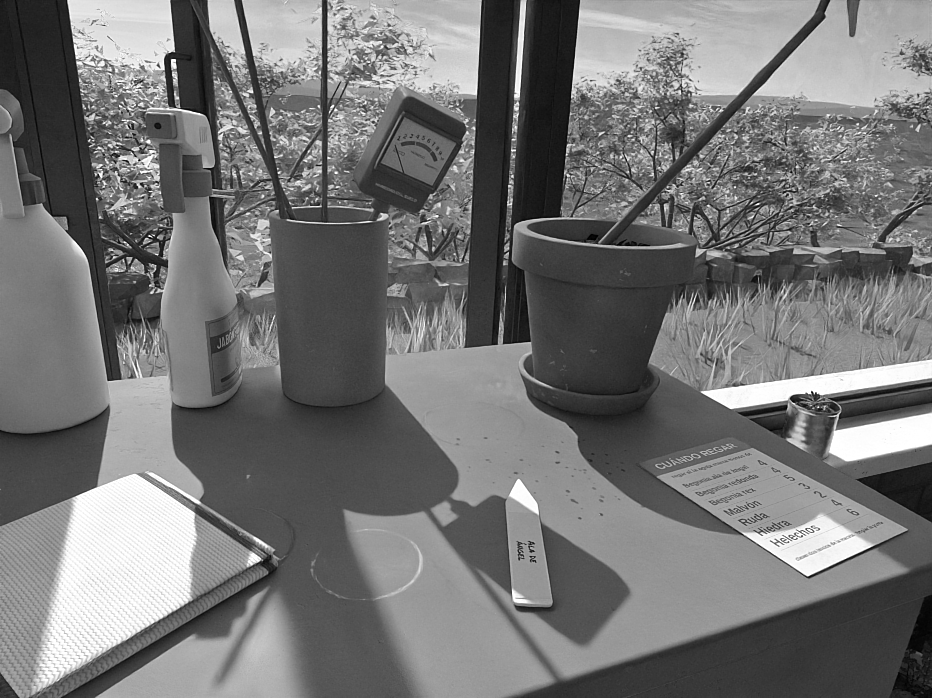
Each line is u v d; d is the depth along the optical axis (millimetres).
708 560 367
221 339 509
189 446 461
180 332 492
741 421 544
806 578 357
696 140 515
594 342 519
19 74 591
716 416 551
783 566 365
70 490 403
